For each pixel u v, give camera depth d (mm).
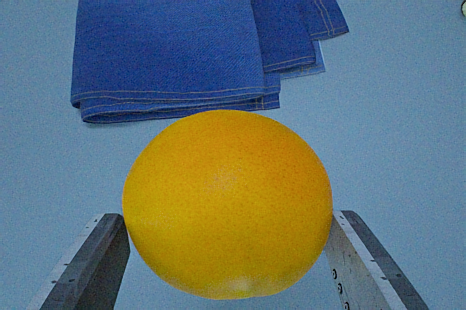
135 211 97
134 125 268
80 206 246
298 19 279
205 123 103
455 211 238
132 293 225
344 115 266
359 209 240
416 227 235
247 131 100
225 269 89
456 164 250
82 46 266
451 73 277
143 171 99
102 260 96
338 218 113
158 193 92
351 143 258
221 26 270
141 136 265
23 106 277
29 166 259
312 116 267
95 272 91
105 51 261
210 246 88
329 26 292
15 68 291
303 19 281
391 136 259
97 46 263
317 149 257
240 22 268
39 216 245
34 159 260
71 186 252
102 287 95
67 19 308
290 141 103
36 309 72
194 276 91
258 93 257
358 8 303
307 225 94
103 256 97
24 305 222
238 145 95
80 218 243
